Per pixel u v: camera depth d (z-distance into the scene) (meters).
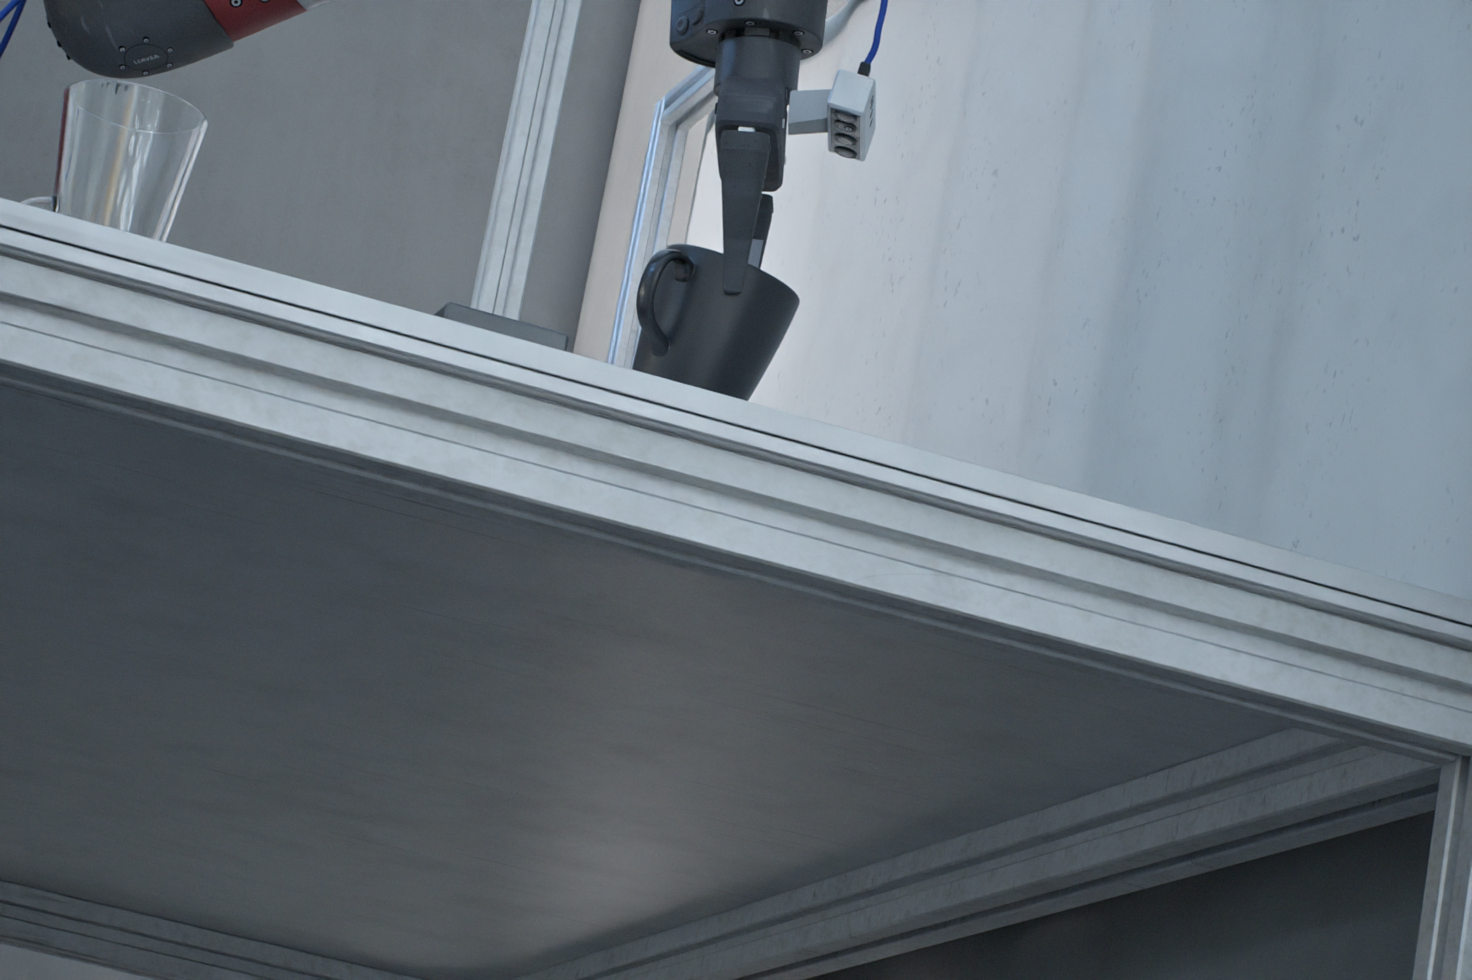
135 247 1.864
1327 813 2.251
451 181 4.864
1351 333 2.525
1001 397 3.112
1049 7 3.209
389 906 3.390
